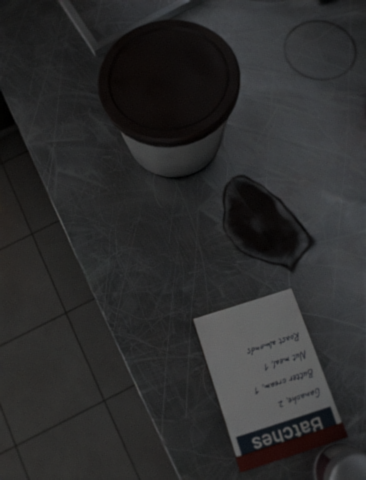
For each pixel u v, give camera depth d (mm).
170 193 466
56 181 477
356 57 500
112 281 444
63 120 497
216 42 385
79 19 520
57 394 1274
